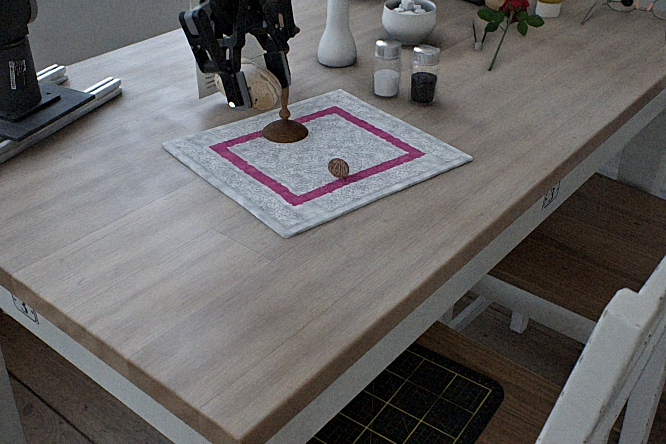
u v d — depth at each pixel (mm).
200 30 667
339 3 1099
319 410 697
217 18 699
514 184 868
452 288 847
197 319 667
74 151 914
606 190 1425
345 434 931
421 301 728
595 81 1115
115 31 1625
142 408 712
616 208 1374
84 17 1591
